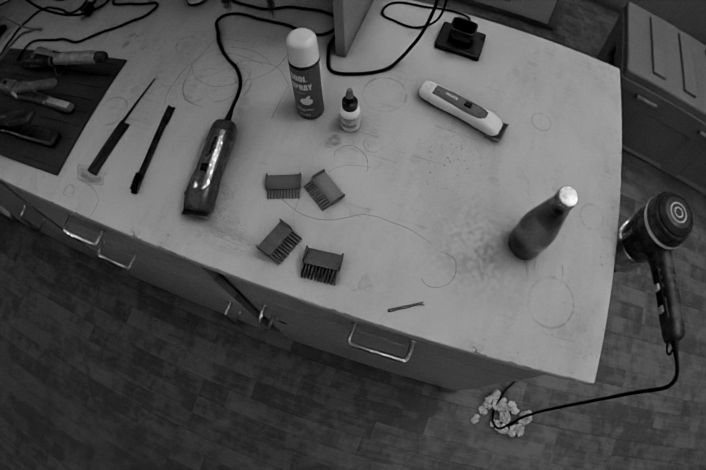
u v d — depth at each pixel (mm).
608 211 661
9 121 667
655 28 1450
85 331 1483
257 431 1367
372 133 714
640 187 1676
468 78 757
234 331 1492
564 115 729
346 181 684
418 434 1359
